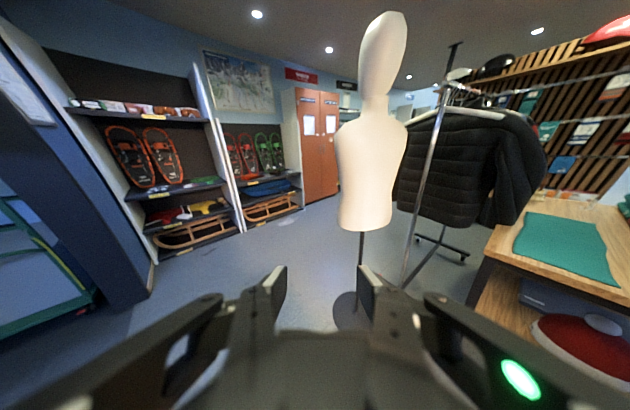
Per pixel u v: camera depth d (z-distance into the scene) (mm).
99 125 1792
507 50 2981
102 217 1290
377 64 646
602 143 1951
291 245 2137
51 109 1342
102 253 1310
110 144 1837
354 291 1498
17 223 1162
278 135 2899
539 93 1993
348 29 1954
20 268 1267
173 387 62
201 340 72
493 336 57
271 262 1872
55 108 1399
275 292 95
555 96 2063
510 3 1858
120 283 1419
